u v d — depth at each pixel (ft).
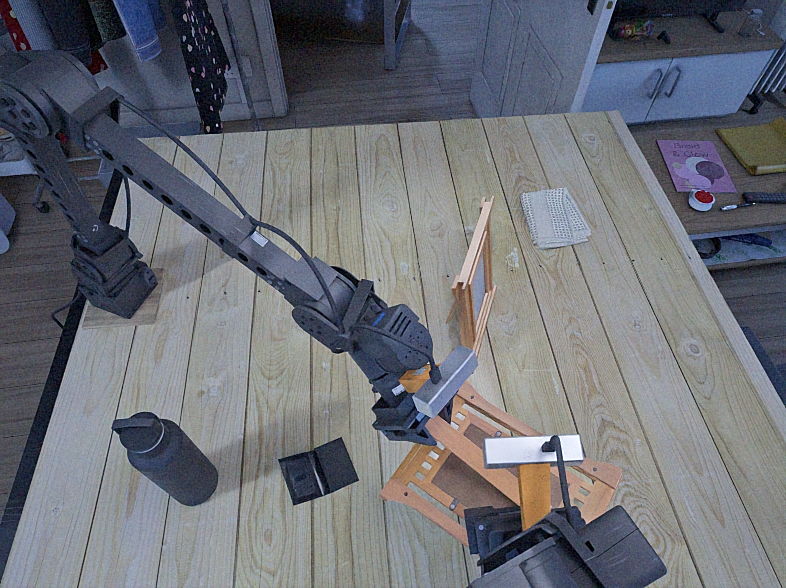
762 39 7.852
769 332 6.600
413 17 11.128
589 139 4.519
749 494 2.803
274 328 3.402
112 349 3.310
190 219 2.042
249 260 2.044
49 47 5.481
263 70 8.465
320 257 3.749
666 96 8.427
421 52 10.339
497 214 3.999
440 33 10.755
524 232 3.892
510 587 1.155
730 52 7.853
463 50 10.384
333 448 2.929
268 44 8.084
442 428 2.285
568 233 3.801
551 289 3.588
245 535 2.681
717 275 7.125
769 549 2.648
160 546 2.650
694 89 8.395
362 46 10.463
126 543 2.658
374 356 2.029
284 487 2.819
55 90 1.876
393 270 3.682
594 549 1.415
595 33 5.092
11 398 6.064
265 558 2.619
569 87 5.741
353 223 3.942
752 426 3.023
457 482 2.321
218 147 4.449
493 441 1.628
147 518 2.727
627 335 3.376
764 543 2.664
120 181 4.218
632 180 4.221
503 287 3.597
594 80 7.989
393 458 2.911
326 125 9.001
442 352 3.301
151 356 3.281
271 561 2.611
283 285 2.058
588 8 5.117
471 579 2.567
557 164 4.331
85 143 1.992
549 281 3.628
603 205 4.056
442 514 2.228
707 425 3.026
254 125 7.724
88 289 3.276
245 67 8.242
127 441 2.168
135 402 3.102
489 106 8.426
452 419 2.499
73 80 1.917
